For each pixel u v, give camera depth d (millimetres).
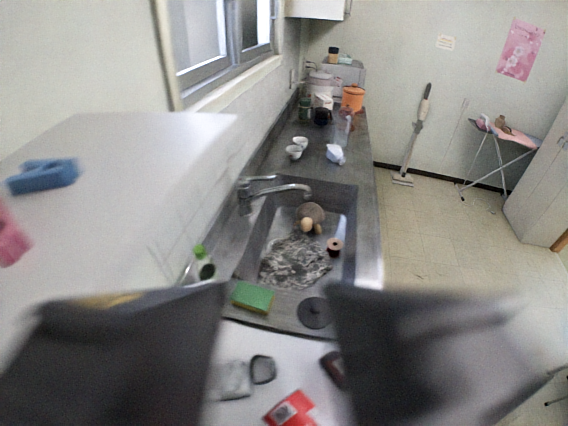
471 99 1988
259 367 463
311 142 1342
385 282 1664
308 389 435
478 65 1766
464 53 1739
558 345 1221
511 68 1676
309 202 1102
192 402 61
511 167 2305
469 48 1697
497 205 2361
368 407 56
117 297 51
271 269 915
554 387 1026
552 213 1658
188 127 205
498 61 1681
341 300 89
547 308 1443
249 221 889
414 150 2508
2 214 101
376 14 1726
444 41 1724
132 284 436
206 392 75
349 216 1102
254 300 636
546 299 1501
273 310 651
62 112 240
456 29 1628
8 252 90
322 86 1598
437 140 2364
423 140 2406
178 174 152
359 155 1263
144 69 361
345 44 1961
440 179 2649
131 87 345
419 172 2660
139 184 144
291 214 1172
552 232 1780
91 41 247
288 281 908
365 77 2127
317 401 418
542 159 1718
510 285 1618
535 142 1832
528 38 1455
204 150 176
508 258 1818
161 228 139
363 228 883
